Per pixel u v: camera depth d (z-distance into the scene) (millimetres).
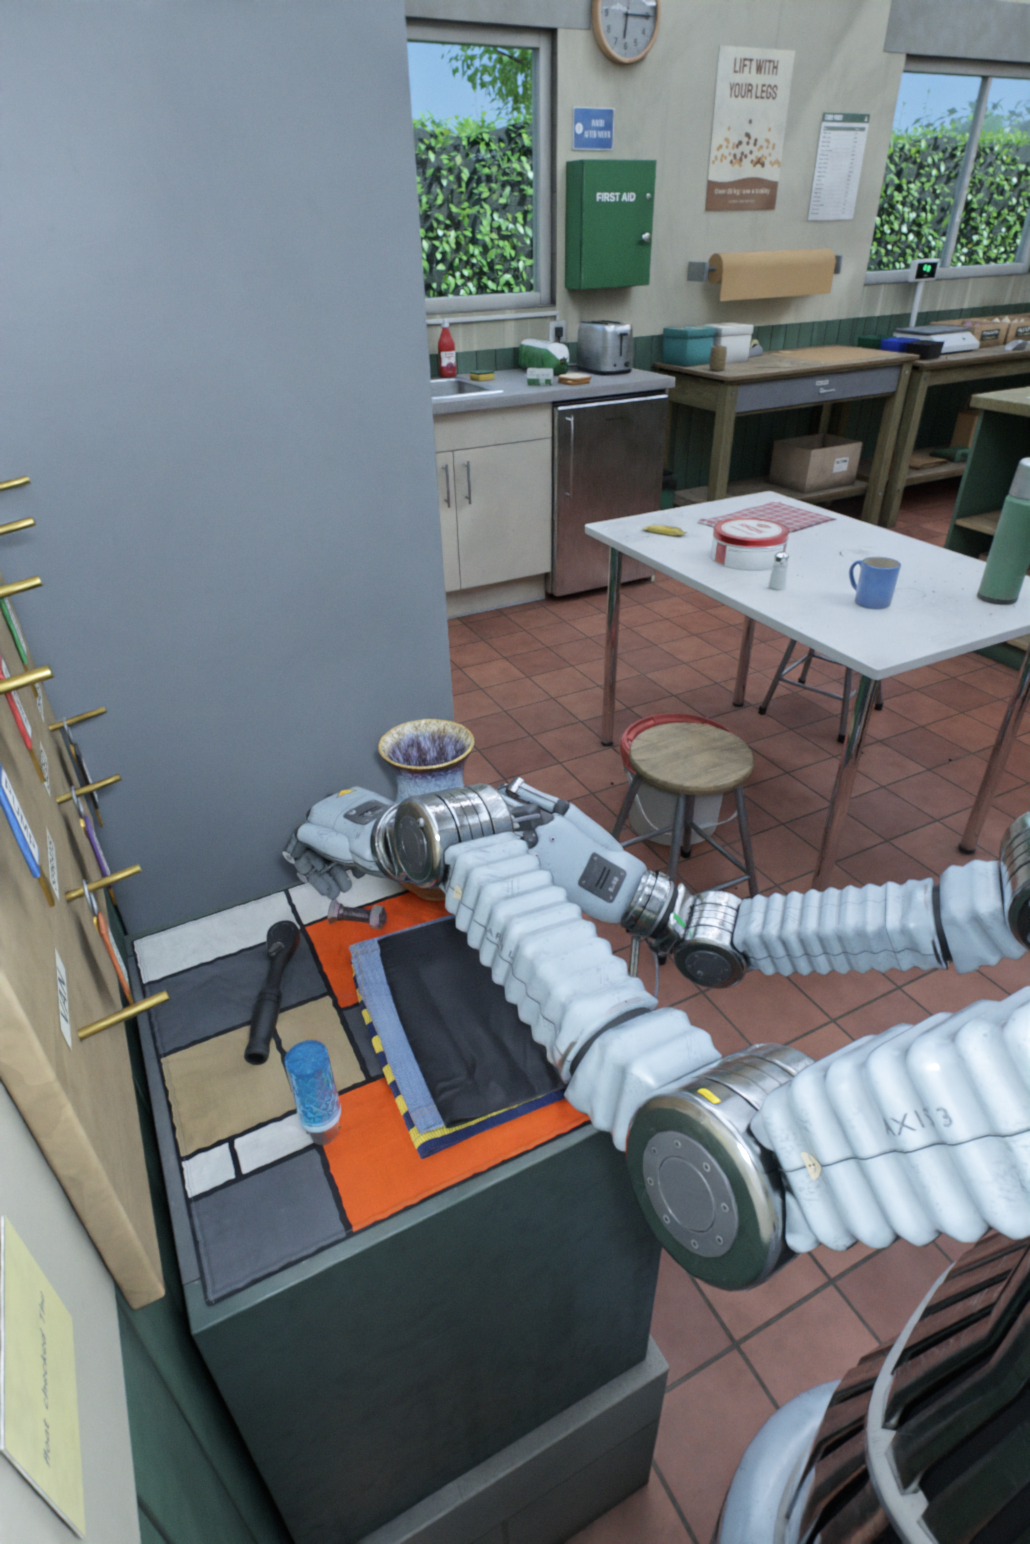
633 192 3566
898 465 4518
